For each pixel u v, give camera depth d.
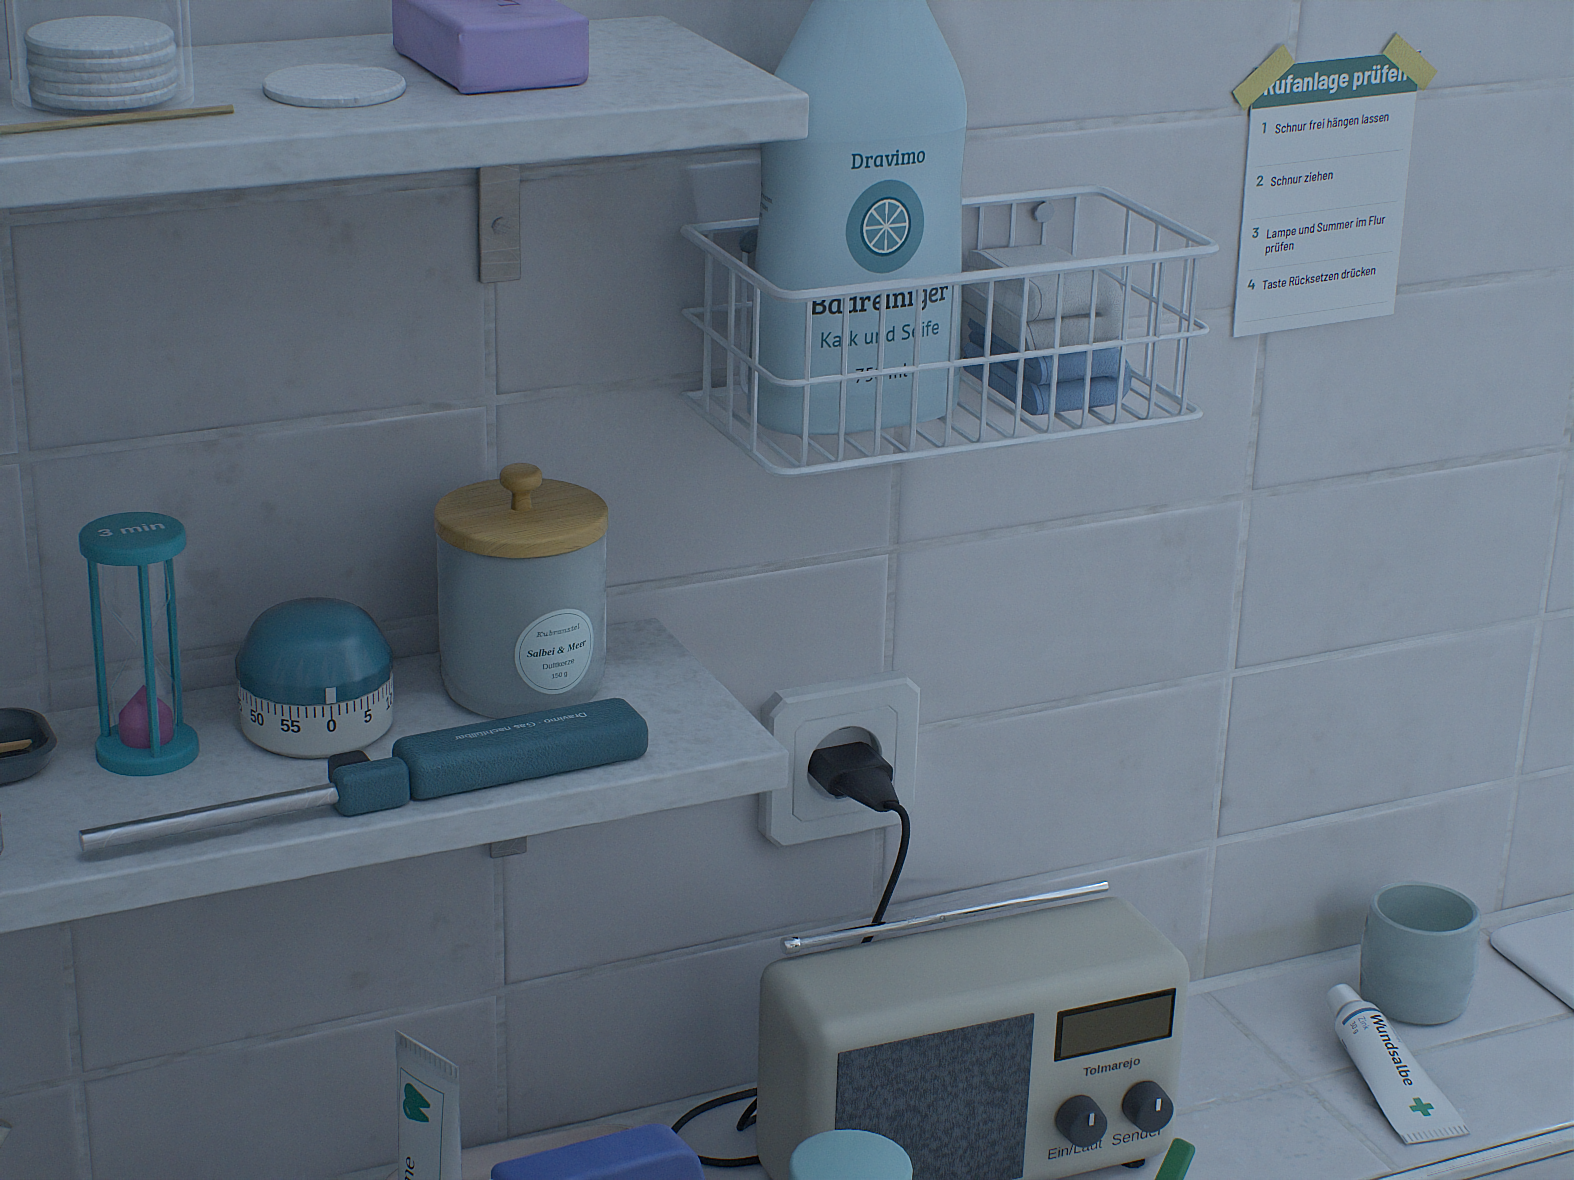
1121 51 1.297
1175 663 1.449
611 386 1.254
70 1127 1.280
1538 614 1.545
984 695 1.405
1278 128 1.348
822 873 1.405
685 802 1.171
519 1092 1.378
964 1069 1.308
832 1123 1.292
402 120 1.016
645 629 1.293
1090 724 1.441
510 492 1.210
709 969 1.398
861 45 1.158
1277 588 1.459
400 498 1.230
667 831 1.356
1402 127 1.378
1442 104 1.385
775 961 1.330
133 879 1.077
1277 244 1.374
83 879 1.069
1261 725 1.490
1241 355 1.392
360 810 1.118
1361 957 1.578
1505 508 1.504
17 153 0.960
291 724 1.154
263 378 1.183
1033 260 1.264
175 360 1.164
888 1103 1.299
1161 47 1.305
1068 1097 1.341
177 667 1.163
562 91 1.063
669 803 1.167
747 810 1.371
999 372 1.271
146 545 1.111
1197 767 1.482
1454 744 1.555
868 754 1.367
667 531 1.293
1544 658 1.559
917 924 1.349
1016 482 1.364
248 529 1.206
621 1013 1.386
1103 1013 1.328
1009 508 1.368
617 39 1.147
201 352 1.167
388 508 1.230
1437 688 1.533
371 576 1.239
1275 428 1.418
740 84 1.082
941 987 1.308
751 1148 1.393
